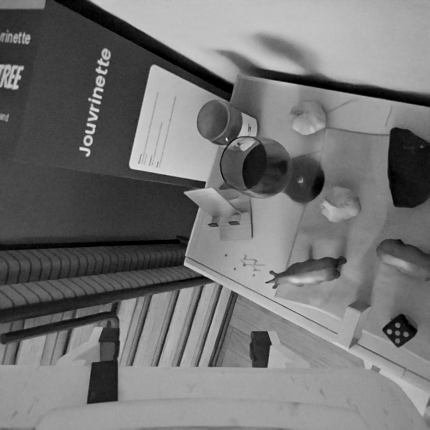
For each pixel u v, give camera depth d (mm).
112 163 758
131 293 848
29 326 676
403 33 410
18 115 608
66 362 201
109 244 1126
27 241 1012
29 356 696
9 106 622
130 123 766
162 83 804
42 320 693
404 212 605
